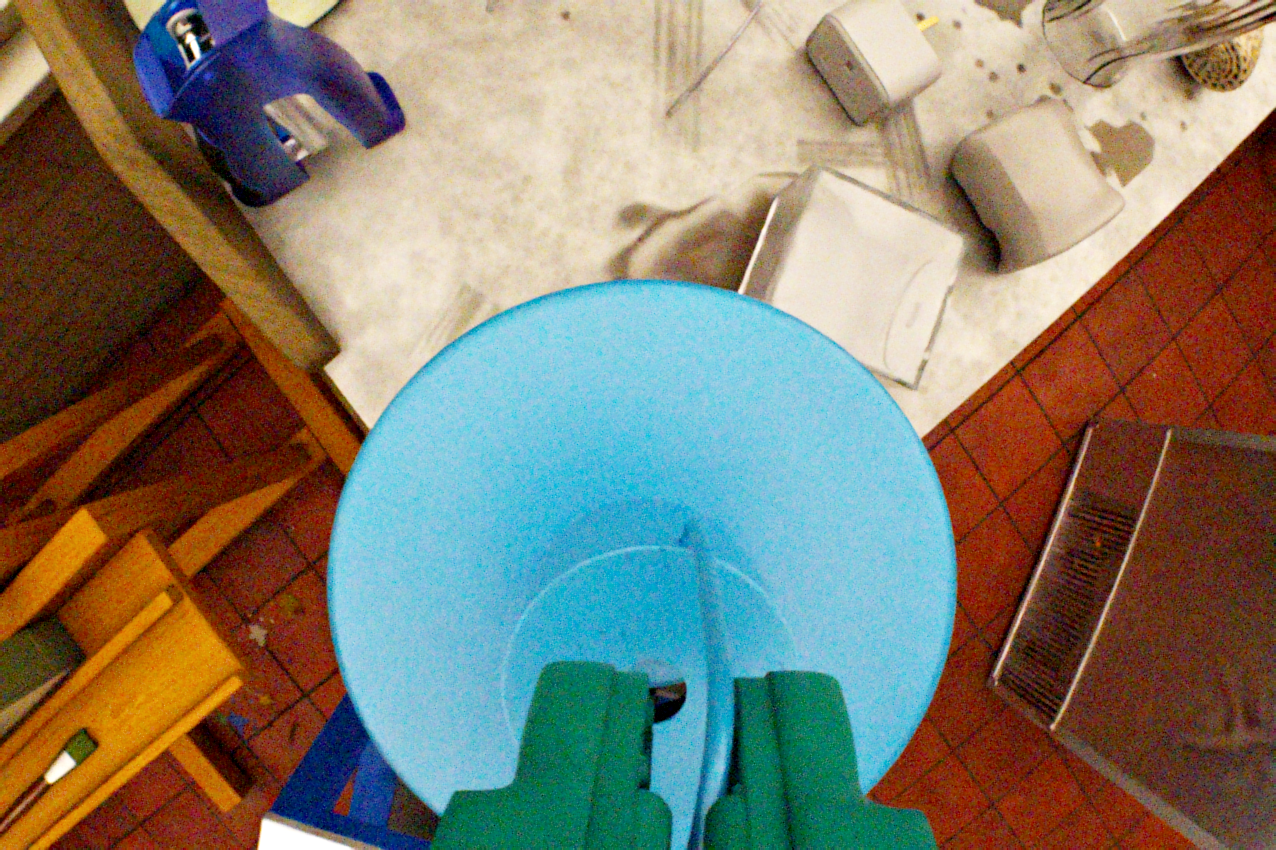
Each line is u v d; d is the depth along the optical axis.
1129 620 1.112
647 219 0.459
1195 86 0.479
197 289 1.304
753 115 0.460
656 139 0.457
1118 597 1.157
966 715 1.435
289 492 1.301
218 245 0.374
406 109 0.446
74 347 1.139
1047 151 0.401
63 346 1.104
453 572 0.166
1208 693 0.898
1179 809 0.857
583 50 0.451
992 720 1.440
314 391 1.256
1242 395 1.448
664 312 0.163
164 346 1.304
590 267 0.458
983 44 0.467
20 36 0.560
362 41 0.442
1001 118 0.402
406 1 0.442
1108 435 1.331
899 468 0.166
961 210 0.471
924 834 0.061
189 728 0.540
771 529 0.167
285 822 0.625
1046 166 0.403
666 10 0.453
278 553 1.336
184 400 1.312
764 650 0.127
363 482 0.164
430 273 0.452
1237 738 0.817
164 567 0.547
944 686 1.428
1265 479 0.932
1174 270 1.423
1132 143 0.476
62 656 0.517
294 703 1.350
